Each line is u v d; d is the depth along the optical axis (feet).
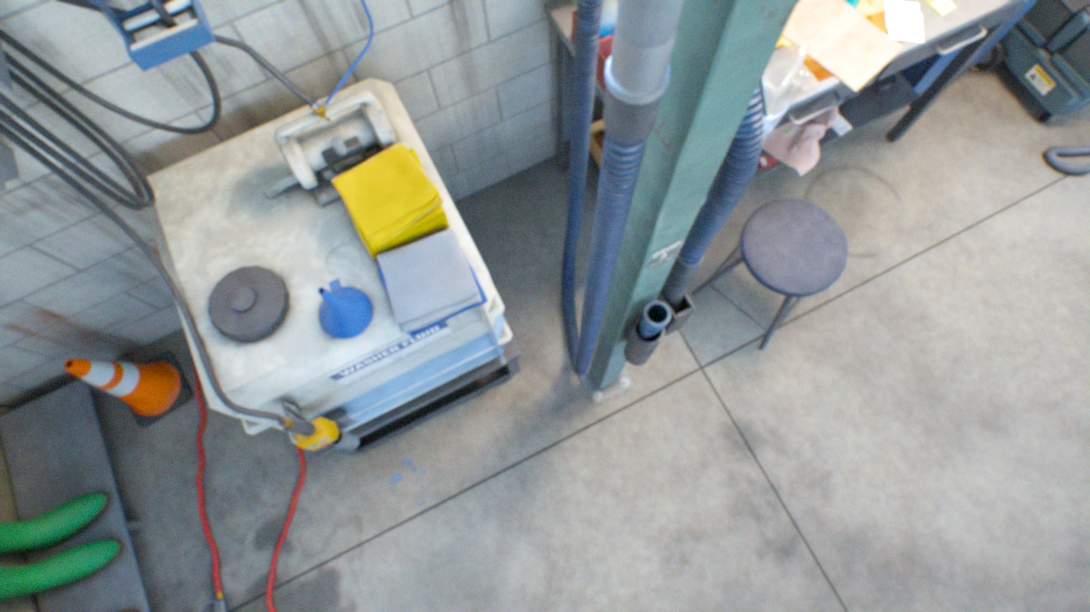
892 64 5.856
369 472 7.420
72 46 4.186
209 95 5.073
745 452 7.335
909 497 7.108
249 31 4.729
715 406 7.516
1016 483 7.110
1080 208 8.150
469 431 7.530
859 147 8.551
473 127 7.181
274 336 4.558
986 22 6.036
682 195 2.847
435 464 7.422
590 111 4.815
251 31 4.737
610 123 2.187
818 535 7.019
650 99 1.994
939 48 5.890
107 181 4.070
